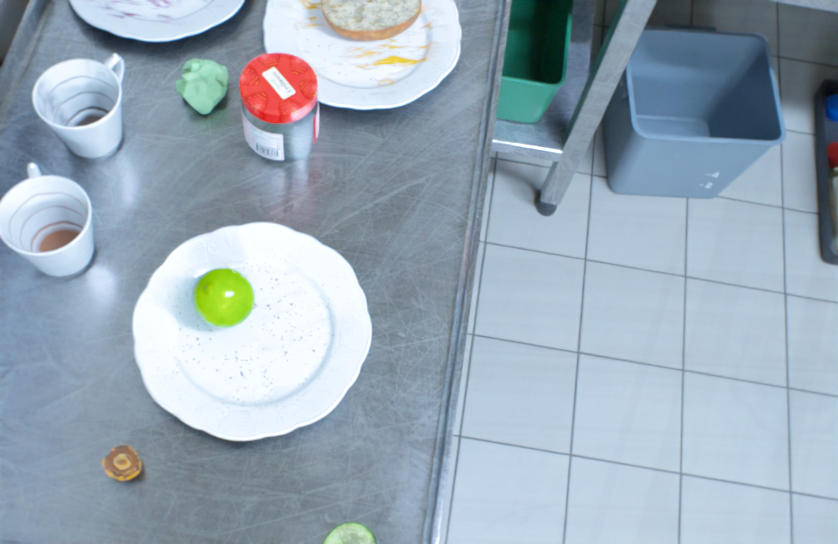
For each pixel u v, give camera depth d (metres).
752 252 1.965
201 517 0.806
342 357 0.862
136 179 0.940
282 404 0.841
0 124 0.954
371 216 0.945
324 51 1.020
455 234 0.944
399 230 0.941
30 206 0.868
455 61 1.011
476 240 0.919
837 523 1.732
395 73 1.016
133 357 0.861
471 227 0.947
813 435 1.802
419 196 0.960
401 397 0.867
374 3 1.024
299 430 0.845
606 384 1.811
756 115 1.880
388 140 0.986
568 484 1.723
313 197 0.949
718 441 1.781
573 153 1.743
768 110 1.835
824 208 1.989
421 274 0.922
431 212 0.953
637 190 1.971
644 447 1.763
